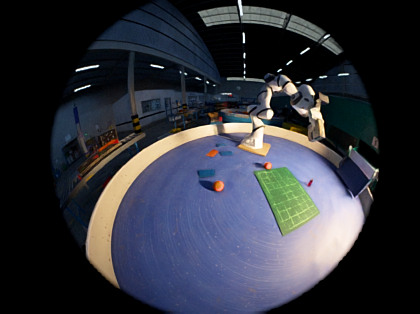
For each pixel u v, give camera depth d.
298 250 0.163
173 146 0.992
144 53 2.609
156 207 0.402
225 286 0.114
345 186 0.289
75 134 2.037
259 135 0.839
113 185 0.371
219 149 0.924
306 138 0.945
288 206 0.367
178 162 0.757
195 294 0.080
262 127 0.796
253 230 0.307
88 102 2.596
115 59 1.851
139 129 4.177
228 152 0.856
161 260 0.183
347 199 0.197
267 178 0.564
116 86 4.885
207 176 0.609
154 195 0.468
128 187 0.487
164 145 0.904
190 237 0.293
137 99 5.054
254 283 0.107
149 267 0.139
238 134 1.278
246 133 1.315
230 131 1.348
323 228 0.180
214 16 3.166
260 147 0.888
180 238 0.284
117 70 3.087
